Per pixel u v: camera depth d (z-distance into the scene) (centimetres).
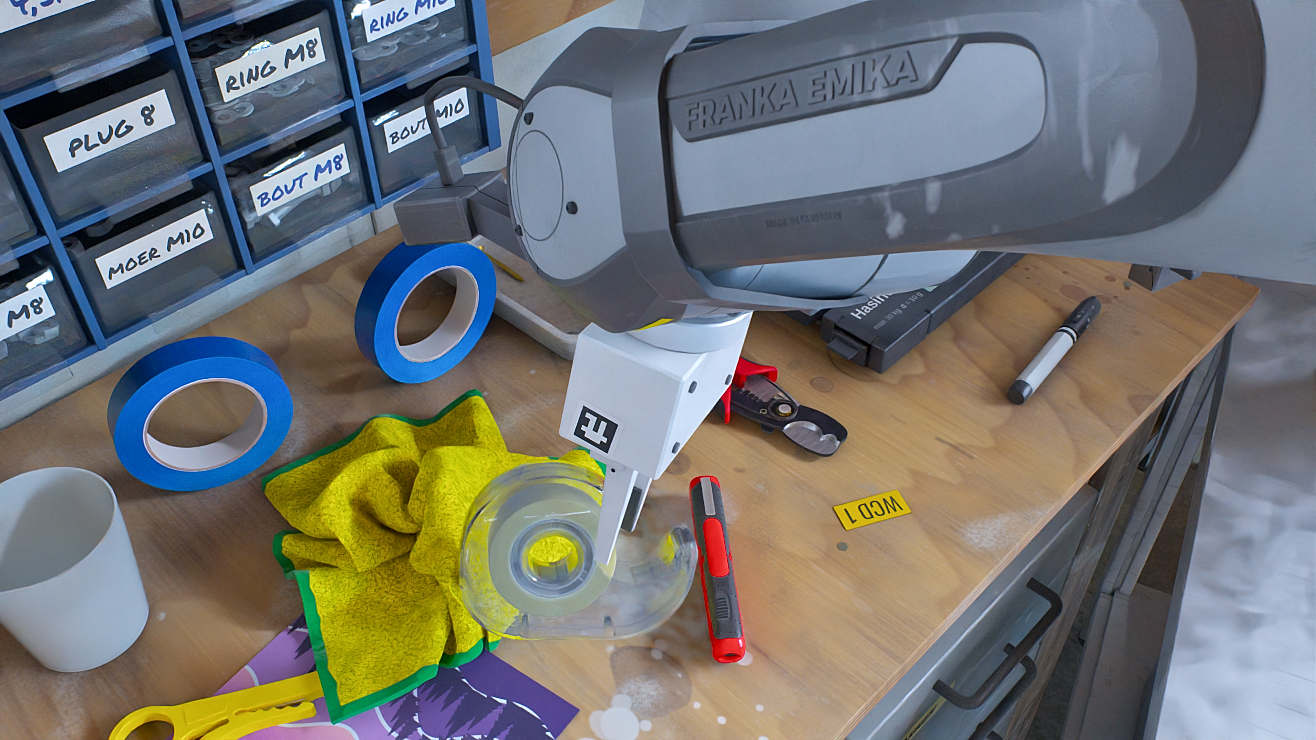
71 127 63.0
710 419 88.8
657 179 32.9
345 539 74.2
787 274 38.7
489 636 72.7
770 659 73.4
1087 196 23.6
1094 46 22.8
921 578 77.9
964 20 25.0
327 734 69.6
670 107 32.6
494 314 97.8
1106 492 109.9
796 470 85.0
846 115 27.8
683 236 33.0
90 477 72.0
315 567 78.0
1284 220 22.8
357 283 100.9
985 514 81.9
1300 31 21.5
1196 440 141.1
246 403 90.3
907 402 90.0
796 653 73.7
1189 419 140.5
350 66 73.9
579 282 37.1
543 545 76.1
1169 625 90.0
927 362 93.3
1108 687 152.1
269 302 99.1
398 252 85.0
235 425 88.6
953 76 25.4
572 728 70.0
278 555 77.8
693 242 32.8
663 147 32.7
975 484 83.9
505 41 105.4
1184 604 87.0
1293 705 80.8
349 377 92.4
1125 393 90.6
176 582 78.0
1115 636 157.7
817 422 86.9
